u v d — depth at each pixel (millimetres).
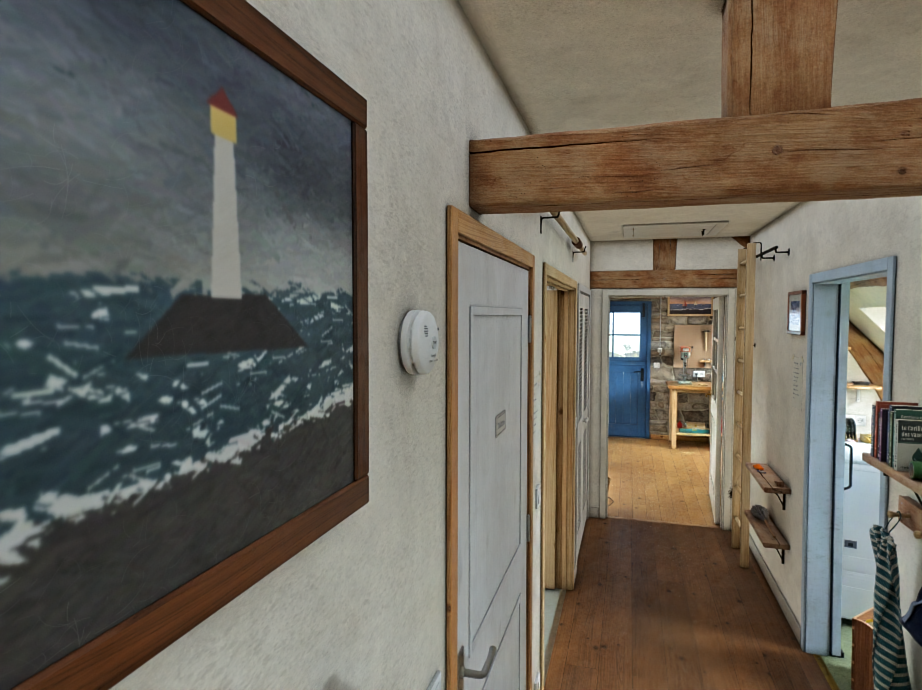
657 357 8941
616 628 3583
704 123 1246
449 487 1240
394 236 956
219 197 523
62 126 381
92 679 404
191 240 491
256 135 573
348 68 795
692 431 8363
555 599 3936
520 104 1898
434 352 1017
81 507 398
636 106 1918
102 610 416
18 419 357
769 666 3223
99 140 407
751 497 4841
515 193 1357
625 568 4421
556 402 4012
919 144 1149
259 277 580
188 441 491
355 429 781
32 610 368
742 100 1229
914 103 1150
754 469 4127
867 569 3563
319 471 698
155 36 453
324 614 756
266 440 595
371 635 896
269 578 639
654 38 1451
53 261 376
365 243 796
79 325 394
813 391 3284
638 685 3043
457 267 1254
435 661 1198
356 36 817
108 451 417
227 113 532
